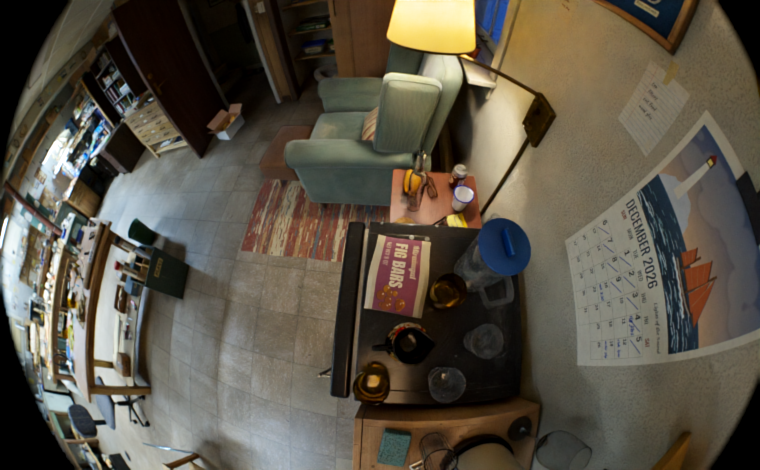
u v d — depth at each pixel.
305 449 0.916
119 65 0.783
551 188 0.492
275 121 2.092
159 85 1.004
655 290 0.171
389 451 0.326
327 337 1.254
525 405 0.394
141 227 1.293
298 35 1.965
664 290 0.153
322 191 1.331
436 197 0.991
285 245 1.496
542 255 0.524
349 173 1.165
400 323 0.529
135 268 0.960
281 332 1.249
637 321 0.195
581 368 0.299
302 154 1.040
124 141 1.645
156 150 1.913
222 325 1.229
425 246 0.610
